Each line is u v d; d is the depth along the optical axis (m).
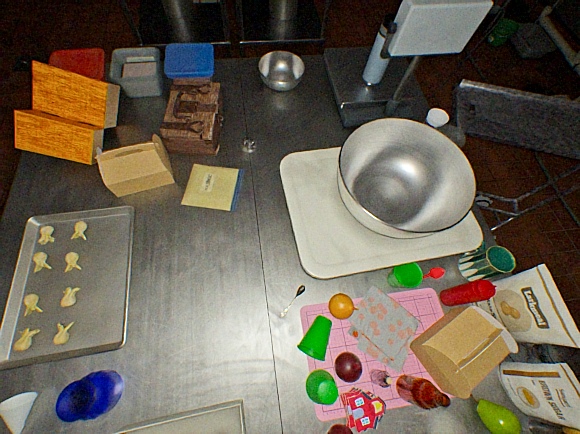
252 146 1.061
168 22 2.436
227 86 1.237
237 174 1.033
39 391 0.733
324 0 3.154
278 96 1.229
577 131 1.245
